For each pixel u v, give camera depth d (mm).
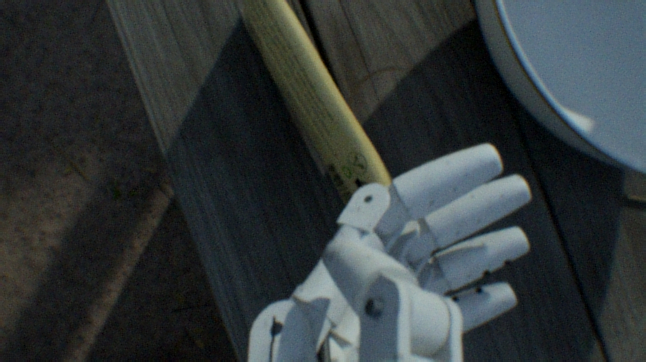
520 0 307
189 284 1036
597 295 318
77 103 1022
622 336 319
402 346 74
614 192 326
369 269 91
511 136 315
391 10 307
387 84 302
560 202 318
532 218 313
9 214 982
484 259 154
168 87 279
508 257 155
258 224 282
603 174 326
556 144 321
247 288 278
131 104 1041
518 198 143
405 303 78
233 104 285
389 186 139
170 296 1027
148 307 1017
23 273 978
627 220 327
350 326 135
